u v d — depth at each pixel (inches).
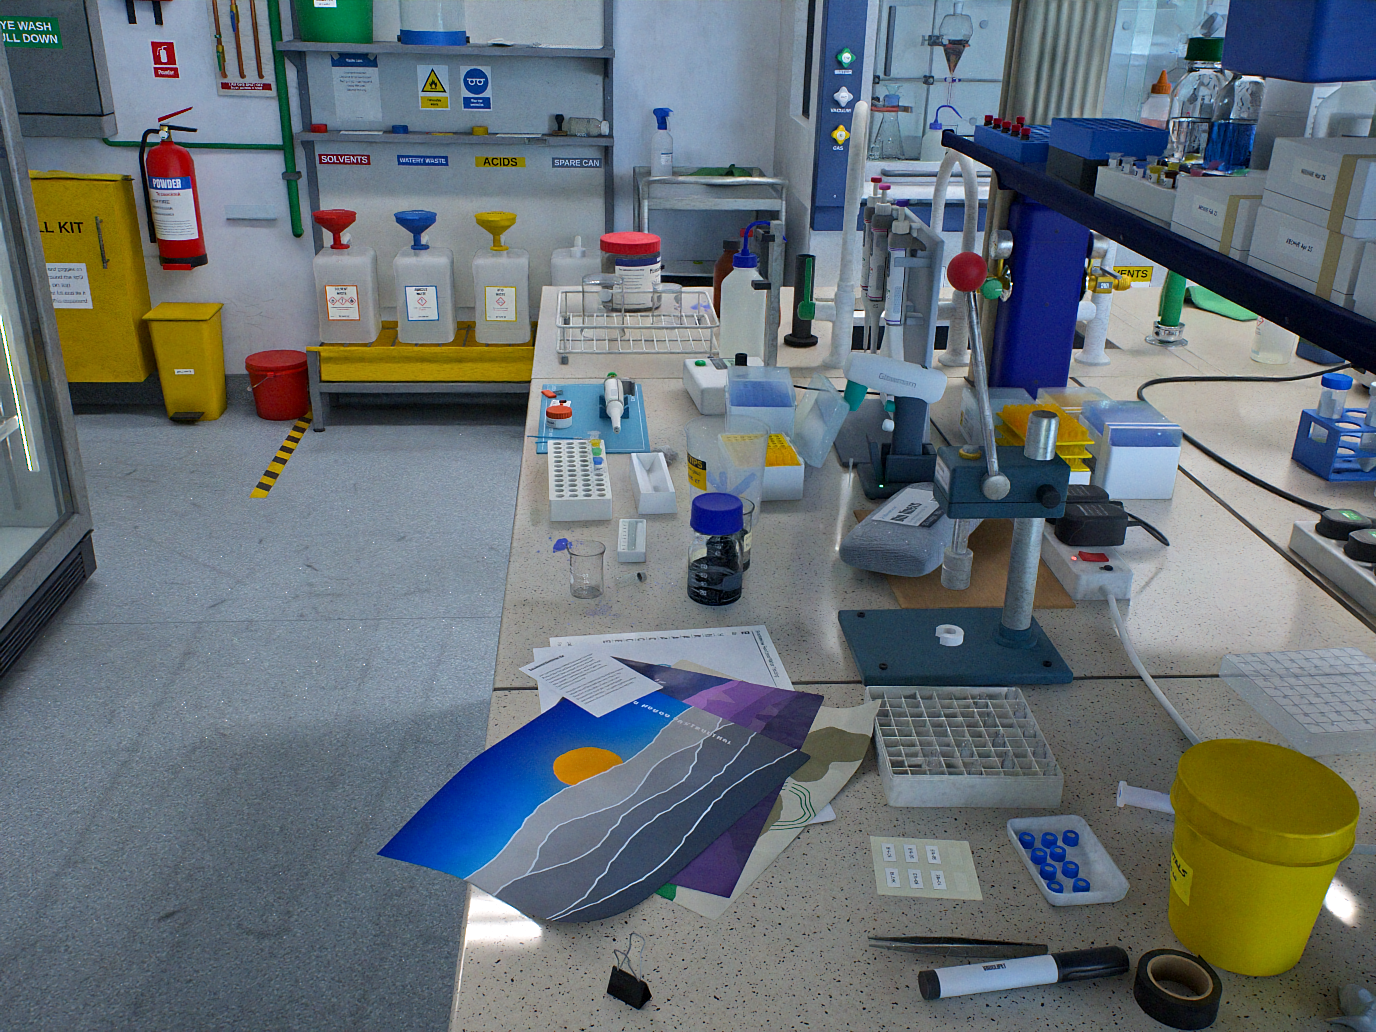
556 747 41.11
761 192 159.49
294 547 138.61
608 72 164.74
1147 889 35.55
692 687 44.71
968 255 39.97
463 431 174.05
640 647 47.34
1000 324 74.81
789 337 86.13
